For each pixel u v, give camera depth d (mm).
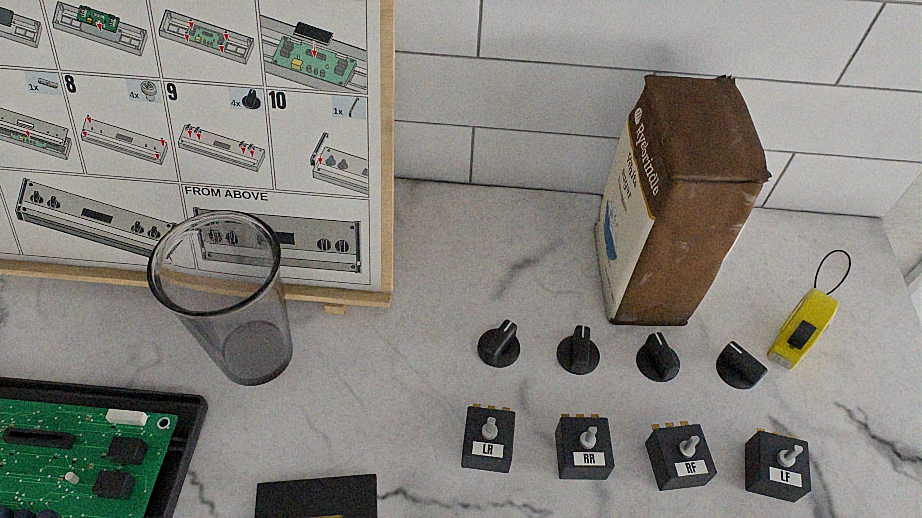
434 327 603
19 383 547
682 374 582
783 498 516
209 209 574
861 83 565
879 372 589
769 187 673
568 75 584
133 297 613
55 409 534
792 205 690
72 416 531
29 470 505
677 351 596
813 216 695
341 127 527
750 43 544
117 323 596
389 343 592
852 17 518
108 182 567
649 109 515
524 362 585
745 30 535
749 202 470
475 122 636
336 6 479
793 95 581
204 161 550
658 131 479
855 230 685
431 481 521
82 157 556
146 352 580
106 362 574
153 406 547
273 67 505
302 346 588
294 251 590
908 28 521
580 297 627
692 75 574
